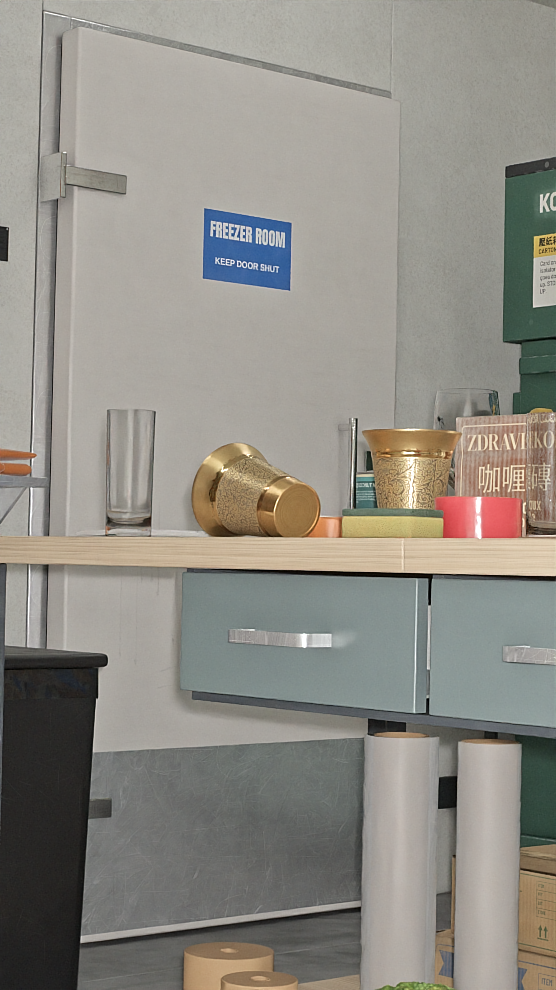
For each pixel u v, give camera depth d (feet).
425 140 16.376
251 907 14.685
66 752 10.048
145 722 14.081
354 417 15.440
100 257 13.884
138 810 14.023
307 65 15.538
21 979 9.891
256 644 7.170
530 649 5.970
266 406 14.857
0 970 9.809
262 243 14.852
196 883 14.352
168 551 7.435
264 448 14.838
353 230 15.462
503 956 9.019
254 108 14.823
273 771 14.843
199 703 14.401
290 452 15.005
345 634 6.805
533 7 17.270
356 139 15.497
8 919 9.835
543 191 15.276
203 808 14.404
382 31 16.075
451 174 16.570
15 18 13.771
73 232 13.754
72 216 13.765
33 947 9.935
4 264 13.686
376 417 15.593
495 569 6.140
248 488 7.792
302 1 15.514
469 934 9.020
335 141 15.352
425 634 6.568
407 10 16.264
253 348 14.782
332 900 15.211
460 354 16.607
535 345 15.316
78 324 13.755
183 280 14.361
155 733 14.137
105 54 13.936
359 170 15.513
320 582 6.915
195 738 14.372
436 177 16.453
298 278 15.083
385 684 6.641
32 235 13.840
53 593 13.758
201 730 14.409
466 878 9.044
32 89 13.856
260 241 14.839
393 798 9.299
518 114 17.121
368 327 15.551
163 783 14.171
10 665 9.801
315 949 13.889
